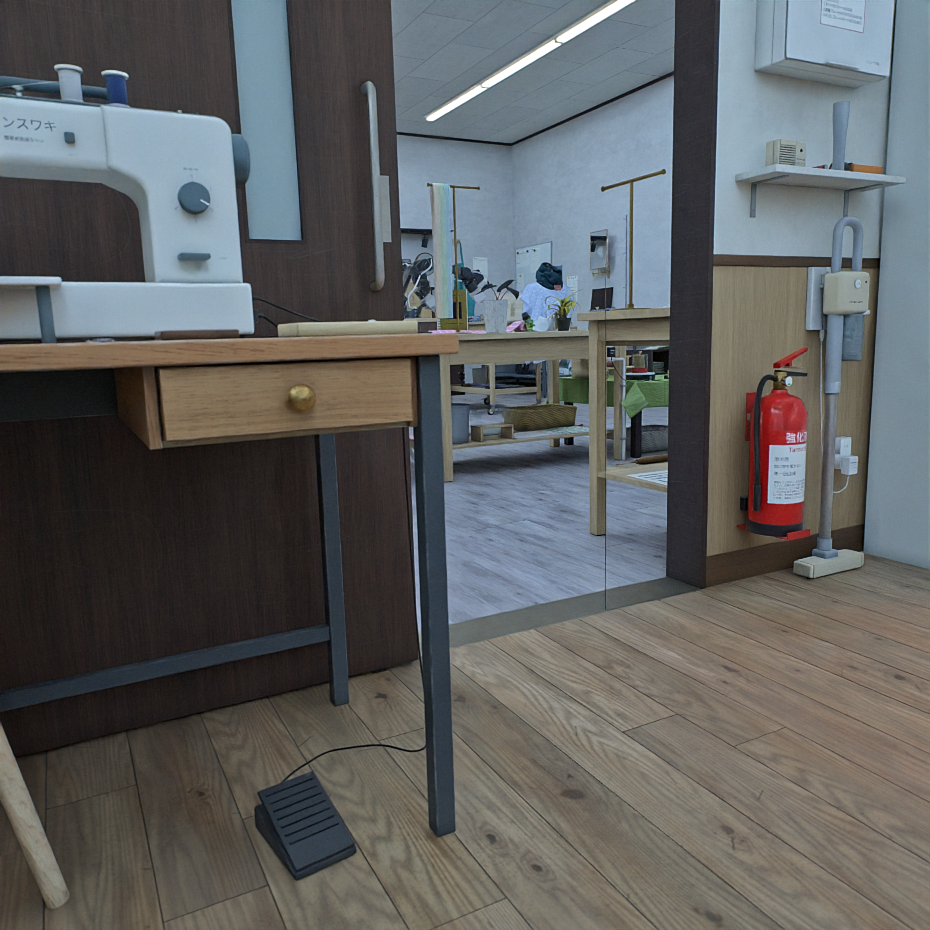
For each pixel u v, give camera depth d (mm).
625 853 1110
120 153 1012
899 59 2262
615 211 8241
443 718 1130
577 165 8735
